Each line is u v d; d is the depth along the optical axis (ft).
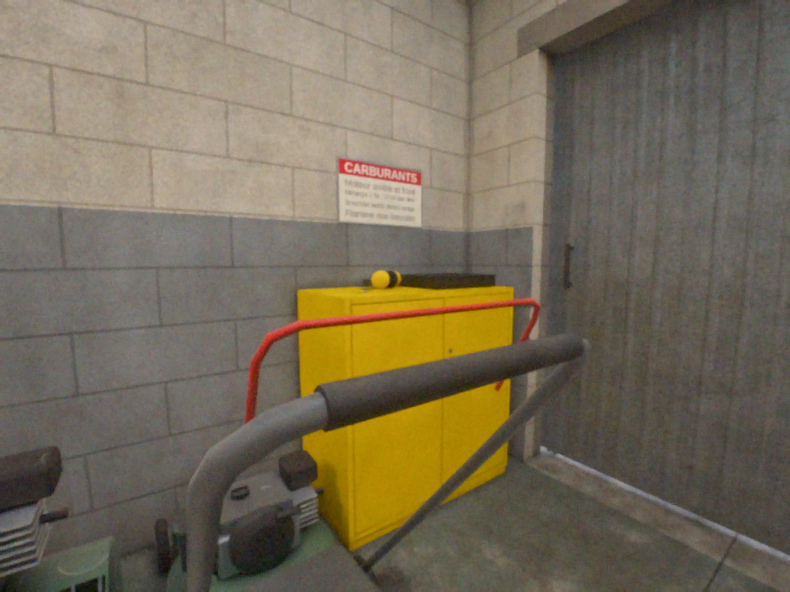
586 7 4.933
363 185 5.656
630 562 4.134
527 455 6.376
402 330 4.496
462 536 4.604
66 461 3.826
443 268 6.800
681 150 4.665
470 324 5.199
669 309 4.905
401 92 5.928
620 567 4.068
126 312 4.046
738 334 4.305
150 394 4.249
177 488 4.496
